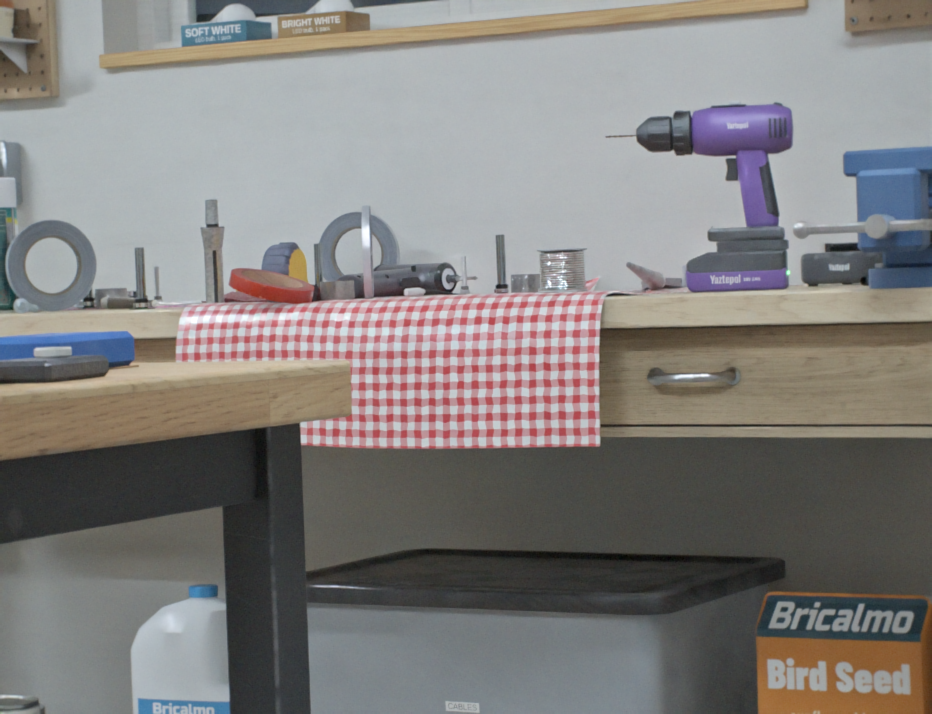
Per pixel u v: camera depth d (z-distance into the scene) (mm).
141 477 1558
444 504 3849
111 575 4161
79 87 4144
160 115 4069
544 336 2979
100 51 4120
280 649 1669
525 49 3744
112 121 4116
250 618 1674
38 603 4237
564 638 3152
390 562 3581
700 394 2983
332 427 3117
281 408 1628
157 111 4072
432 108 3825
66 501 1495
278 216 3969
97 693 4187
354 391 3099
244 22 3971
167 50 4038
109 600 4166
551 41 3723
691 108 3620
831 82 3516
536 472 3770
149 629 3486
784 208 3558
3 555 4269
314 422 3130
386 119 3865
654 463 3675
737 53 3581
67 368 1490
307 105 3933
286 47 3929
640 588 3173
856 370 2888
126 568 4146
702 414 2983
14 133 4214
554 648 3160
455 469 3837
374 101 3874
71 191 4163
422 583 3301
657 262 3657
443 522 3851
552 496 3759
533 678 3180
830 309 2825
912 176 2732
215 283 3382
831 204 3524
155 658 3481
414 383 3060
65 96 4159
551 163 3732
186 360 3224
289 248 3297
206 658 3452
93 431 1461
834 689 3091
